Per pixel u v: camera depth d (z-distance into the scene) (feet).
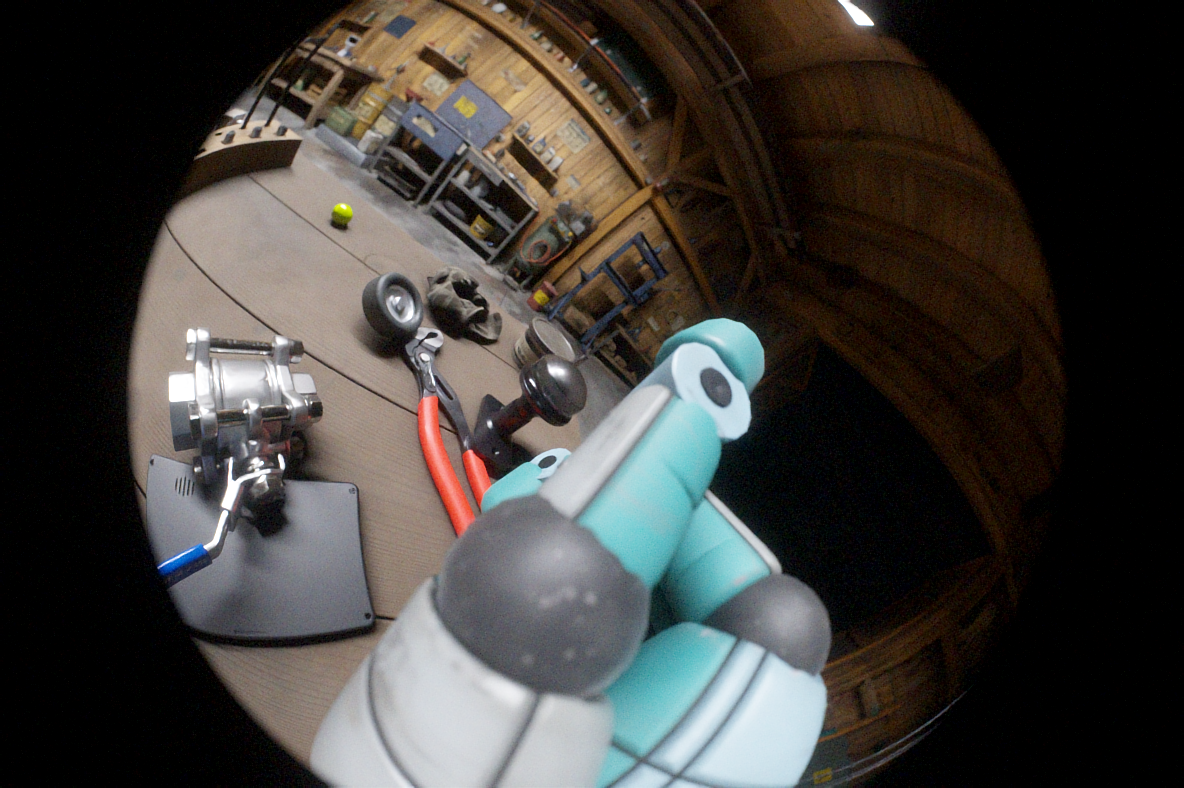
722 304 12.889
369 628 0.228
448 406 0.643
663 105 5.755
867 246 5.148
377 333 0.571
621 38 3.496
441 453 0.526
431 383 0.617
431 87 3.813
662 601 0.203
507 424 0.692
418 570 0.366
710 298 12.042
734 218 9.393
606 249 9.972
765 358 10.123
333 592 0.203
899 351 6.147
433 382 0.623
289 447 0.245
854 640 4.421
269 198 0.269
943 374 4.178
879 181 3.046
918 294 4.070
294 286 0.364
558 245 8.268
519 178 7.286
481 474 0.593
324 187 0.514
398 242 0.831
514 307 7.851
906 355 5.847
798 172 5.618
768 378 10.856
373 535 0.336
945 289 2.905
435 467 0.499
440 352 0.761
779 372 10.692
